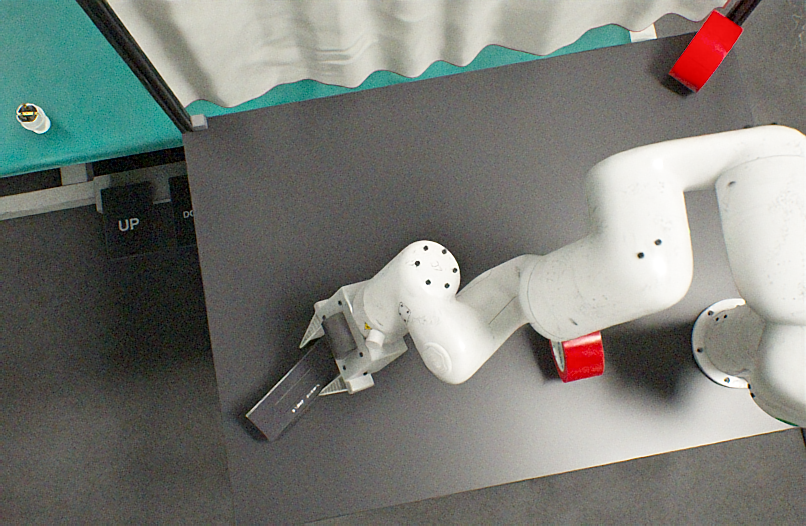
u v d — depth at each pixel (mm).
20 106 1502
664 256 746
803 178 745
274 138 1330
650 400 1260
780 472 1992
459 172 1321
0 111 1558
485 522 1970
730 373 1240
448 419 1254
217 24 1095
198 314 2053
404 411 1256
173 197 1948
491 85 1346
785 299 717
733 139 762
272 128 1333
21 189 2107
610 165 784
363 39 1227
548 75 1350
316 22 1134
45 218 2094
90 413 2011
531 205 1312
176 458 1993
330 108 1339
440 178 1319
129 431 2004
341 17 1124
